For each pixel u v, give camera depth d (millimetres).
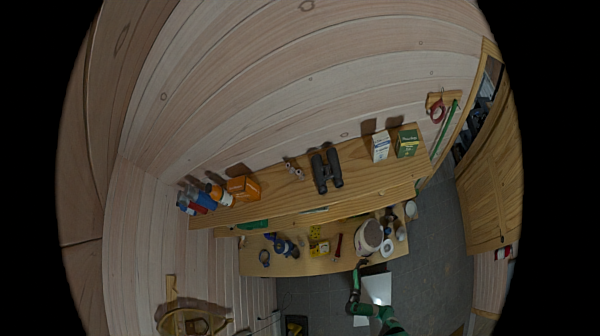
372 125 661
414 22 241
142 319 507
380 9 256
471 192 963
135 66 200
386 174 621
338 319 1758
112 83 93
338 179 673
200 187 1082
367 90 507
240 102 541
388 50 357
